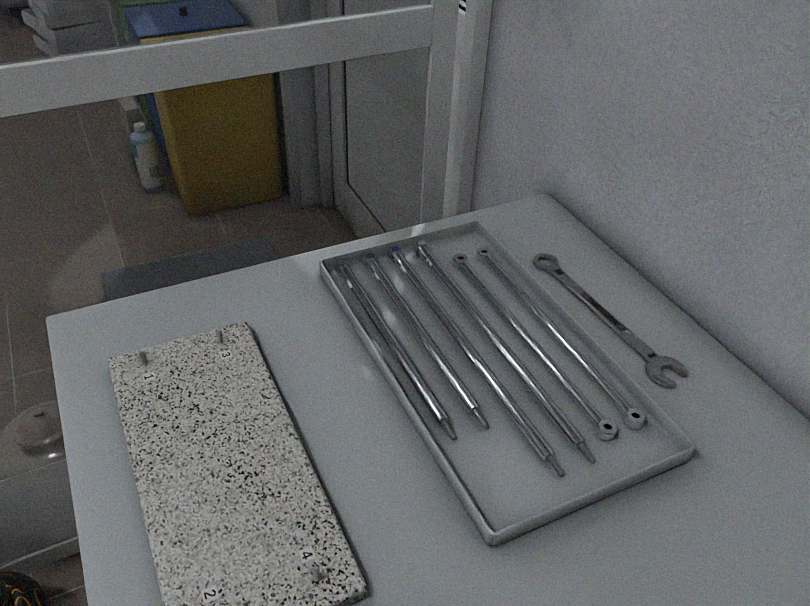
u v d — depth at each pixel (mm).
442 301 850
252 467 646
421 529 622
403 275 885
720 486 667
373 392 741
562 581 590
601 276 904
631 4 811
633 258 925
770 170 703
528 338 790
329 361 773
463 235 954
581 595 581
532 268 912
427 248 905
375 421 712
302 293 859
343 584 564
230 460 651
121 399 702
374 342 793
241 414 692
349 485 654
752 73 692
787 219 700
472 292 865
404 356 757
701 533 628
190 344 763
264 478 637
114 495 637
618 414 725
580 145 963
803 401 741
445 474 657
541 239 962
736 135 728
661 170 838
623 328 822
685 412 735
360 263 901
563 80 959
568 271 910
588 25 886
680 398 750
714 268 803
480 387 746
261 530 598
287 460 653
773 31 660
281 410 698
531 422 697
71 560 1418
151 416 687
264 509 613
